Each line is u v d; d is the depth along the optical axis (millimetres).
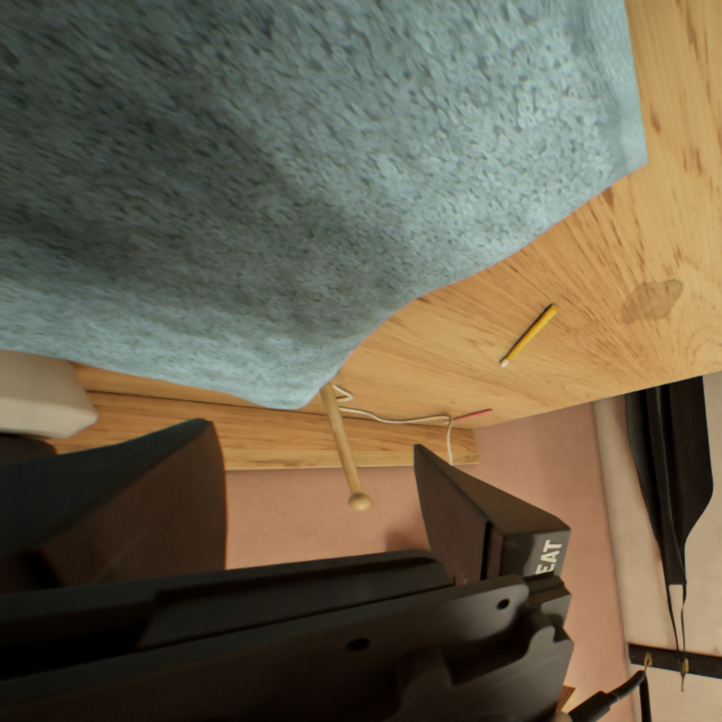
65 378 153
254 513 280
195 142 54
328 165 60
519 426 626
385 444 373
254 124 53
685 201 112
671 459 887
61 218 64
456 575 90
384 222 73
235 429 262
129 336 103
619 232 123
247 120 52
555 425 750
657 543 992
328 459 321
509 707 61
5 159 53
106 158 55
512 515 76
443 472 89
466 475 92
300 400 158
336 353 138
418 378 251
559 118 55
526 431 646
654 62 73
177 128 52
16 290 81
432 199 67
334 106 51
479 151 58
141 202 63
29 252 71
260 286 90
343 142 56
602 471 1003
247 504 277
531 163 61
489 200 68
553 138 58
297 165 60
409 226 74
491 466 552
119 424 213
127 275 80
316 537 321
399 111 52
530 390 321
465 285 144
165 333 104
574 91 52
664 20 66
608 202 109
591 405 940
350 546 349
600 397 385
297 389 150
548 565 81
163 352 112
